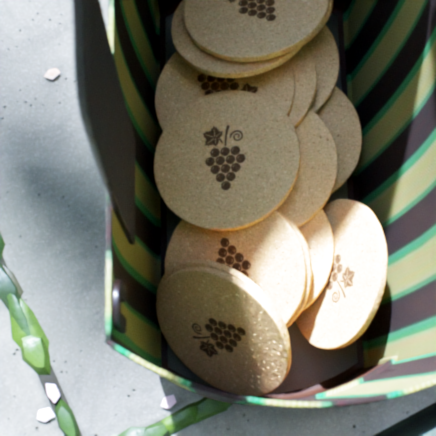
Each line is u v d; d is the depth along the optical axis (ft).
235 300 1.634
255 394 1.752
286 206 1.766
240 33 1.749
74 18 0.633
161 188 1.776
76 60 0.657
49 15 2.066
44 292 1.907
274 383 1.700
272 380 1.699
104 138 0.825
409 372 1.258
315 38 1.875
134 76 1.733
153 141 1.932
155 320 1.846
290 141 1.737
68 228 1.942
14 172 1.972
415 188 1.562
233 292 1.625
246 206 1.718
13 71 2.031
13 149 1.985
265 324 1.623
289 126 1.747
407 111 1.612
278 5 1.772
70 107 2.011
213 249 1.771
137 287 1.640
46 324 1.890
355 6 1.955
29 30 2.056
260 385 1.728
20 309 1.884
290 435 1.840
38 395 1.852
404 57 1.630
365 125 1.898
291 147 1.732
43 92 2.019
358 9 1.933
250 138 1.761
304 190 1.765
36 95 2.017
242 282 1.616
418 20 1.526
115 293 0.939
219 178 1.752
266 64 1.728
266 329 1.629
